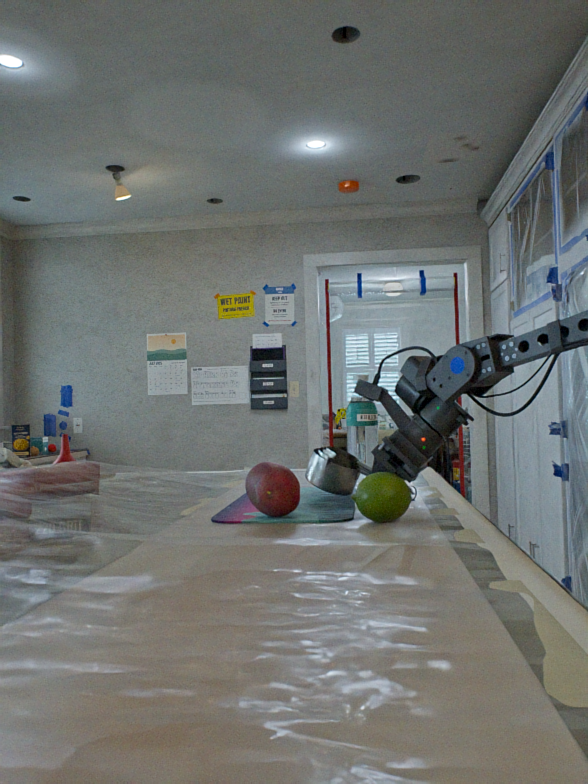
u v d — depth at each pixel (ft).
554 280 9.512
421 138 10.945
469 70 8.755
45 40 7.781
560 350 2.444
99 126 10.153
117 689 1.037
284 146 11.123
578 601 1.456
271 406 14.656
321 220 14.721
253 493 2.523
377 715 0.926
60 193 13.176
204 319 15.010
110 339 15.258
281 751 0.835
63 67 8.397
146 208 14.296
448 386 2.784
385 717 0.919
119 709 0.967
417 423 2.939
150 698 1.001
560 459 9.452
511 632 1.241
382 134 10.741
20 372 15.497
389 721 0.907
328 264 14.648
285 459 14.736
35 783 0.778
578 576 7.997
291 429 14.733
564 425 9.226
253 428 14.833
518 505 12.165
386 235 14.571
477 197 14.118
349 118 10.112
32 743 0.873
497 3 7.303
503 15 7.533
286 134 10.638
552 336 2.473
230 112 9.794
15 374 15.510
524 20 7.643
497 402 13.827
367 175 12.627
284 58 8.329
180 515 2.746
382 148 11.324
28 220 14.939
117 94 9.150
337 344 28.136
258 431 14.818
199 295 15.034
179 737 0.879
